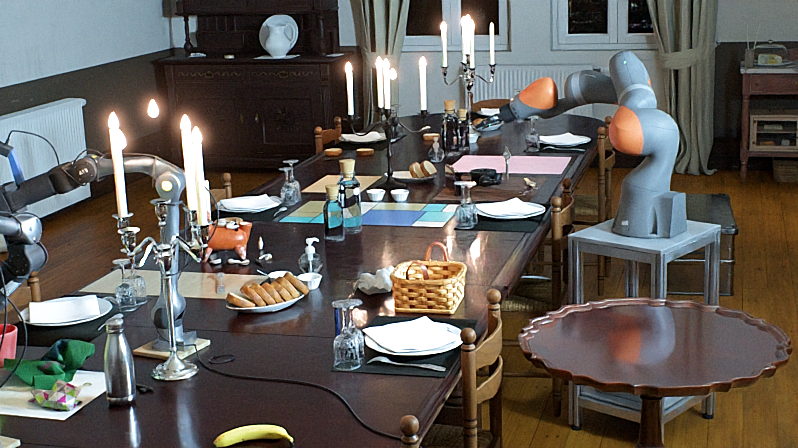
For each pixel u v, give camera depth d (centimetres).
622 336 333.2
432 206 479.0
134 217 815.4
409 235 435.8
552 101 476.8
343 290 371.9
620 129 418.4
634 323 343.6
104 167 311.6
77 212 836.8
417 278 364.0
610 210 628.4
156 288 380.8
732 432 439.9
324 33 953.9
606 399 436.2
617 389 297.7
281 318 347.1
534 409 467.4
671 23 872.5
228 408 282.4
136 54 934.4
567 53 910.7
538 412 464.4
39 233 281.1
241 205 486.0
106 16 888.3
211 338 332.0
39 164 783.0
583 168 545.7
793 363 505.4
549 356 319.9
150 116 959.9
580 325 343.6
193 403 286.2
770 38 868.9
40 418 280.5
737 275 632.6
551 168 545.7
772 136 883.4
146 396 291.6
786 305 581.0
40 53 805.5
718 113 891.5
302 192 514.9
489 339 307.6
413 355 312.2
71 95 844.7
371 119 943.4
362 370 302.9
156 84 968.2
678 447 429.1
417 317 342.7
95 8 872.7
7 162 747.3
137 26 934.6
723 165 897.9
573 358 317.7
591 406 439.0
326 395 288.1
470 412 302.5
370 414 275.8
